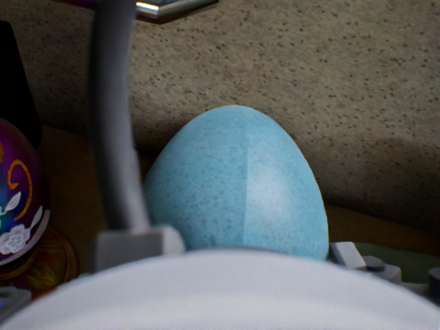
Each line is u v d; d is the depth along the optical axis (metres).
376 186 0.551
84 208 0.575
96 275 0.119
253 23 0.494
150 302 0.092
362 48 0.477
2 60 0.543
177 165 0.283
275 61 0.508
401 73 0.478
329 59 0.491
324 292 0.102
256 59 0.513
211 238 0.266
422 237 0.540
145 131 0.600
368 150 0.531
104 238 0.129
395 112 0.500
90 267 0.128
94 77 0.135
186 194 0.274
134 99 0.581
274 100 0.531
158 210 0.277
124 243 0.128
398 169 0.532
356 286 0.109
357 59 0.483
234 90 0.538
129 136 0.135
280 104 0.532
